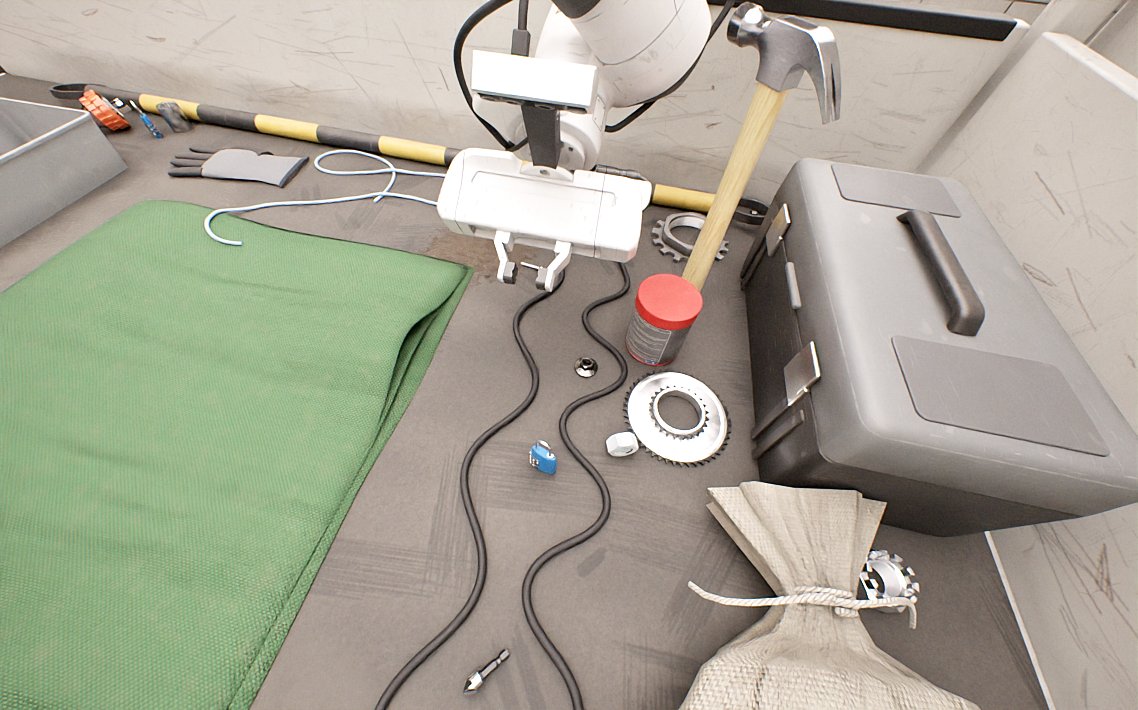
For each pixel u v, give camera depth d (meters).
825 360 0.346
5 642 0.324
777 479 0.394
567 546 0.381
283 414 0.450
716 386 0.504
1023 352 0.325
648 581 0.374
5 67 0.906
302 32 0.697
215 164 0.713
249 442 0.430
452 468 0.427
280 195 0.693
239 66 0.774
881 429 0.282
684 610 0.361
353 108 0.788
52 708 0.302
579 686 0.327
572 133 0.376
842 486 0.354
